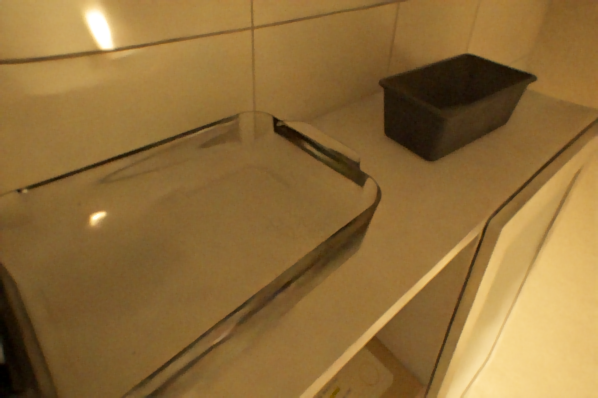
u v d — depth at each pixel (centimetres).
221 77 45.9
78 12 33.7
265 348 28.8
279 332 29.9
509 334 155.0
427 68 59.2
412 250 38.1
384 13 62.6
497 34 97.1
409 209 43.3
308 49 54.0
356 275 35.0
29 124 34.6
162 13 38.4
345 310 31.9
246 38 46.2
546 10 113.5
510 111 59.7
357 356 62.4
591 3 108.1
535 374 151.6
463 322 50.3
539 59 119.1
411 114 50.7
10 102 33.2
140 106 40.6
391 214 42.4
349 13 56.9
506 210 44.7
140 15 37.1
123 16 36.2
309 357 28.5
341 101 63.9
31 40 32.5
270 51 49.5
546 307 140.0
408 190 46.2
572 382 142.0
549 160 54.6
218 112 47.6
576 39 111.7
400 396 58.2
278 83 52.5
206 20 41.9
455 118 48.0
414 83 58.3
